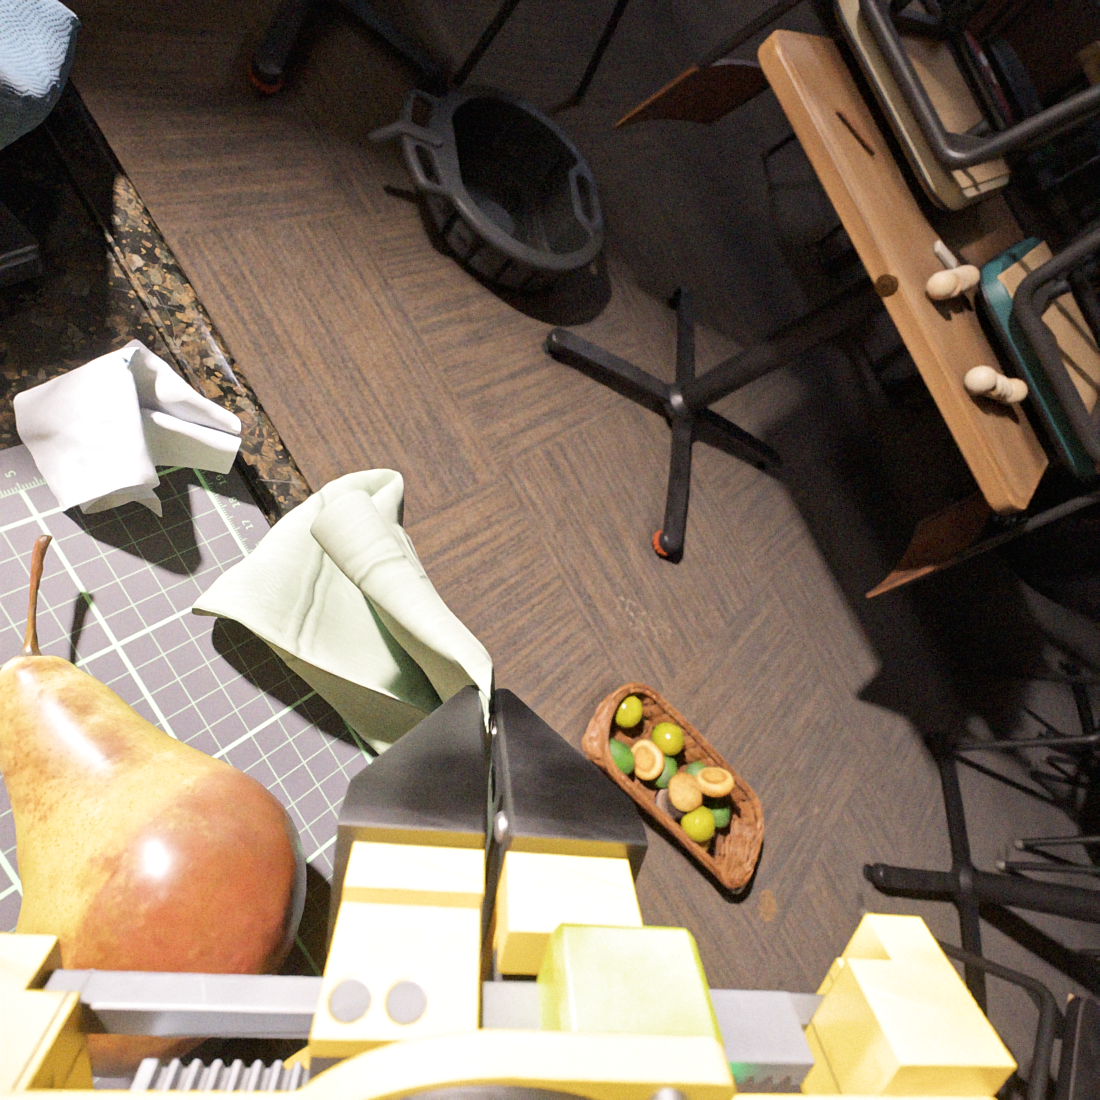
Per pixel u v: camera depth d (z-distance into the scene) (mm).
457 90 1314
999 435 895
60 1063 89
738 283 2056
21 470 205
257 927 153
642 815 1273
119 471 199
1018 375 953
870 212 845
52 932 142
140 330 240
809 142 842
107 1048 138
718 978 1271
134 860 147
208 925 146
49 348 221
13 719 169
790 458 1948
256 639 231
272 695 229
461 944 97
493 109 1414
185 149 1105
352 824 104
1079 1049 1127
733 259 2080
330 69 1336
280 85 1233
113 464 199
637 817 118
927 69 994
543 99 1730
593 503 1428
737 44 1035
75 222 237
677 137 2088
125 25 1104
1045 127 792
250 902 154
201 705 216
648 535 1501
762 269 2173
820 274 2424
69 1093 76
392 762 123
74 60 1037
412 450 1200
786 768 1555
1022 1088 1436
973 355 925
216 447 225
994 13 4662
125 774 164
